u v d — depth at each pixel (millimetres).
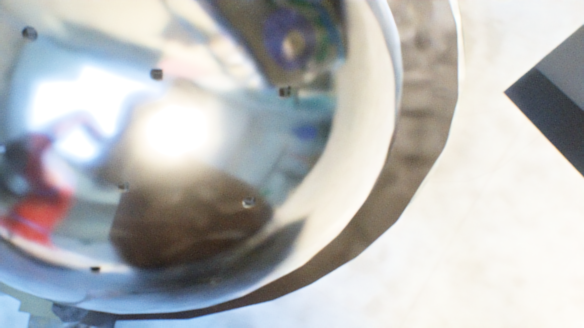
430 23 133
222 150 115
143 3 114
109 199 116
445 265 160
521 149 159
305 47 118
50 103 113
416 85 136
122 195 115
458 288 160
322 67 119
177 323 162
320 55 119
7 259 123
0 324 164
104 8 113
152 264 120
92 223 117
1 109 114
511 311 159
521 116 158
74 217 117
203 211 117
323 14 119
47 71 113
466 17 158
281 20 117
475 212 159
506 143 159
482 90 159
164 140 114
